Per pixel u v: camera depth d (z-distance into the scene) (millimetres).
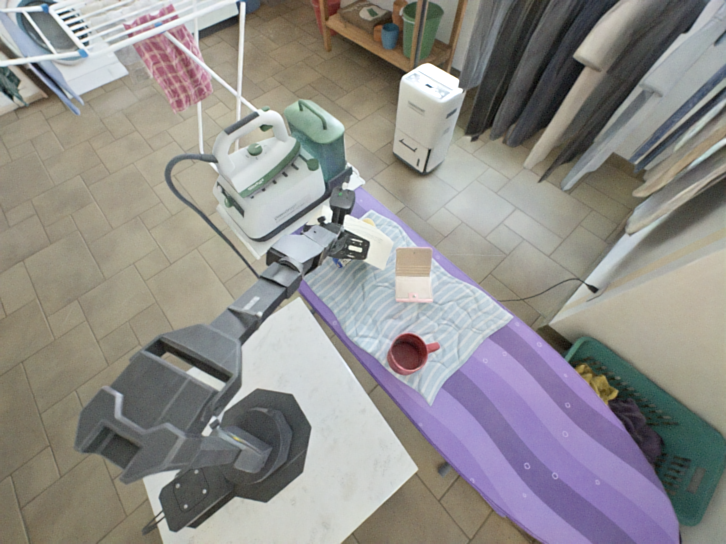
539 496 561
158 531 1176
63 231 1861
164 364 265
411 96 1589
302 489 571
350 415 627
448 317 723
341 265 784
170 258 1748
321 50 2712
